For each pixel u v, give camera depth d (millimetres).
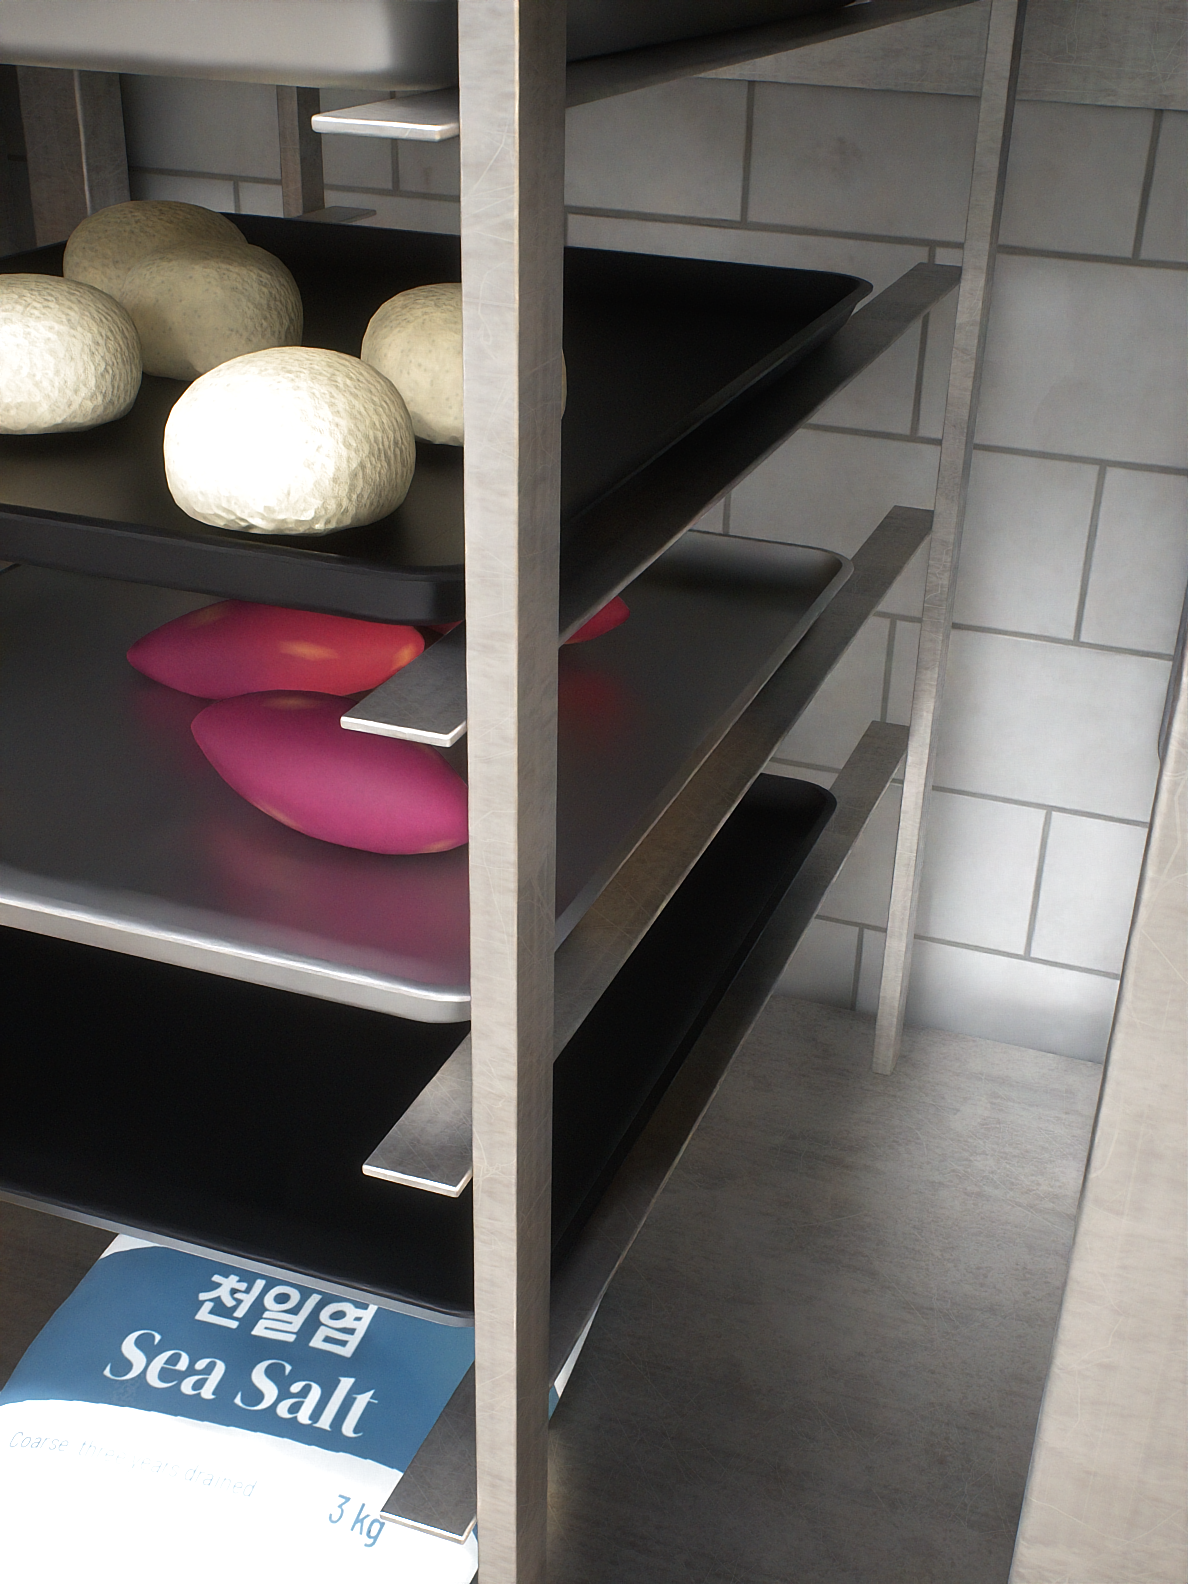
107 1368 739
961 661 1025
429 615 431
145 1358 742
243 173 1041
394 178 1012
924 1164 989
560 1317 580
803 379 671
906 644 1032
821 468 1003
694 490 546
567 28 414
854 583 835
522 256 346
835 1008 1123
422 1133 464
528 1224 463
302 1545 679
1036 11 866
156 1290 775
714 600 806
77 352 550
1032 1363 859
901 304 795
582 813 621
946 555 912
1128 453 945
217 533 494
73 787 625
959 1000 1123
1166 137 874
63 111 991
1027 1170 988
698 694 714
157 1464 702
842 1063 1071
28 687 698
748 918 802
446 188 1004
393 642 677
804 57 909
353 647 671
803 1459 802
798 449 1003
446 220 1013
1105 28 859
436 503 523
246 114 1024
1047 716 1023
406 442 499
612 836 607
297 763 577
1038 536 979
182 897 562
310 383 476
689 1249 922
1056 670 1009
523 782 400
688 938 786
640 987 750
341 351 681
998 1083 1058
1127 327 918
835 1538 765
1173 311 907
